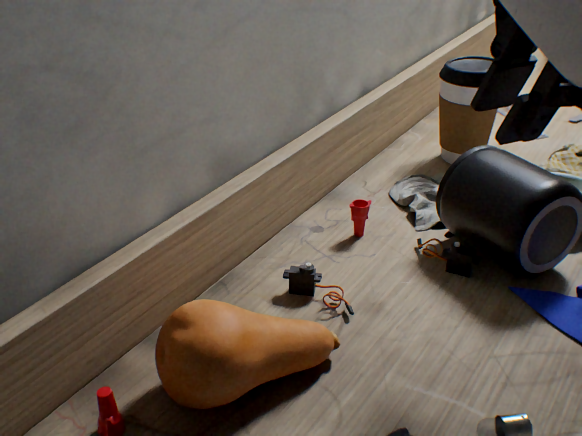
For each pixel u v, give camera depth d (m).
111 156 0.430
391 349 0.470
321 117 0.653
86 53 0.390
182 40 0.456
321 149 0.632
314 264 0.562
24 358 0.390
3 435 0.392
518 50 0.418
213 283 0.538
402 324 0.493
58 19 0.368
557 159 0.722
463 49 0.900
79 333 0.423
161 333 0.412
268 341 0.411
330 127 0.639
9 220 0.377
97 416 0.418
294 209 0.619
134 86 0.430
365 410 0.421
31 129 0.373
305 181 0.622
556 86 0.384
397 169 0.717
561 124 0.821
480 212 0.525
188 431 0.407
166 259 0.477
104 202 0.436
